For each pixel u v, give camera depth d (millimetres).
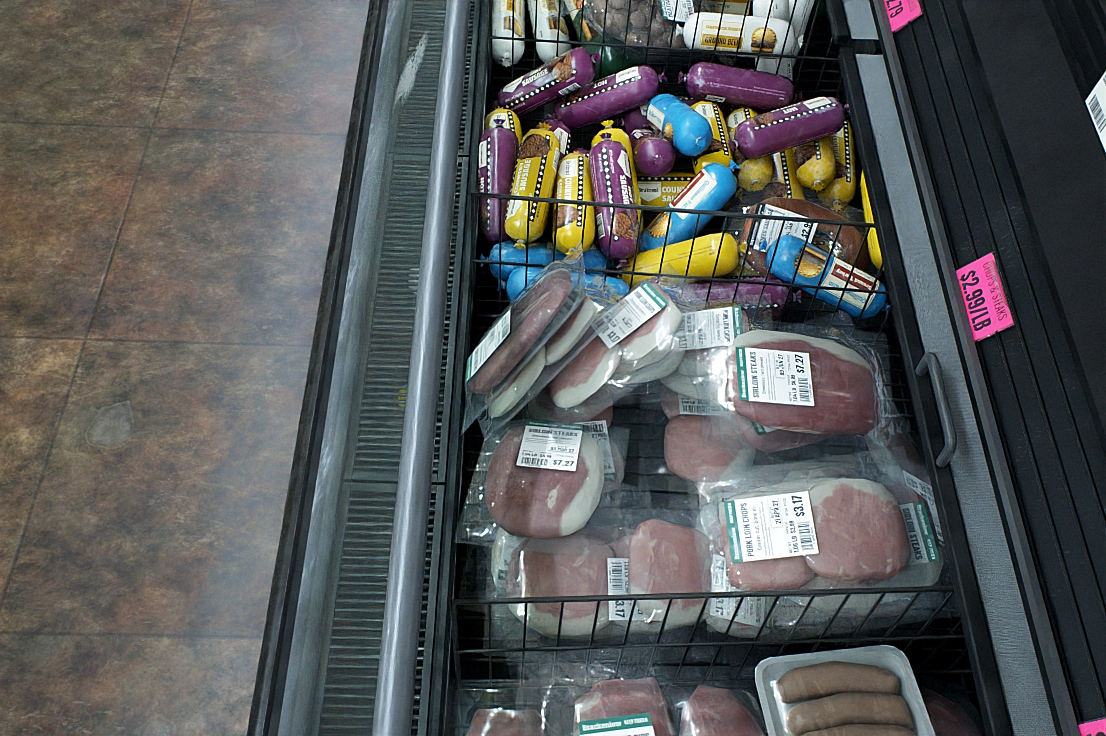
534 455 1308
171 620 1857
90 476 2007
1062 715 894
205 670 1810
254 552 1935
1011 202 1156
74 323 2204
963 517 1060
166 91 2608
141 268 2294
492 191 1623
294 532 1349
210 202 2410
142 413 2090
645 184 1686
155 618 1857
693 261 1537
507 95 1790
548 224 1660
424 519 1010
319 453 1350
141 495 1990
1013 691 962
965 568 1019
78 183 2424
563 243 1554
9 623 1841
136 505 1978
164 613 1863
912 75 1344
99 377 2132
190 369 2153
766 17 1772
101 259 2303
